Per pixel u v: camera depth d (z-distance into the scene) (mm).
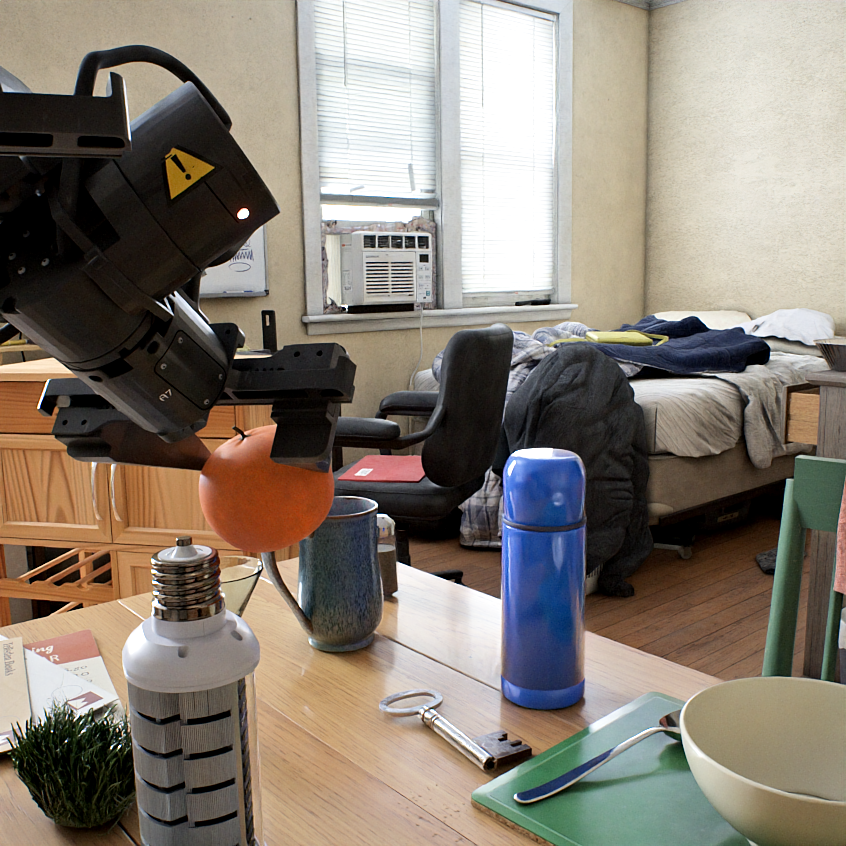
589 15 4843
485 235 4569
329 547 798
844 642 2033
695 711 556
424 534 3724
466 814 567
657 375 3553
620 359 3443
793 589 979
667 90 5128
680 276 5211
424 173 4273
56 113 220
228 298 3668
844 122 4383
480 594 965
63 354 362
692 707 553
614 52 5006
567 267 4925
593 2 4852
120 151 237
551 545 680
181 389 400
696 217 5085
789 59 4556
